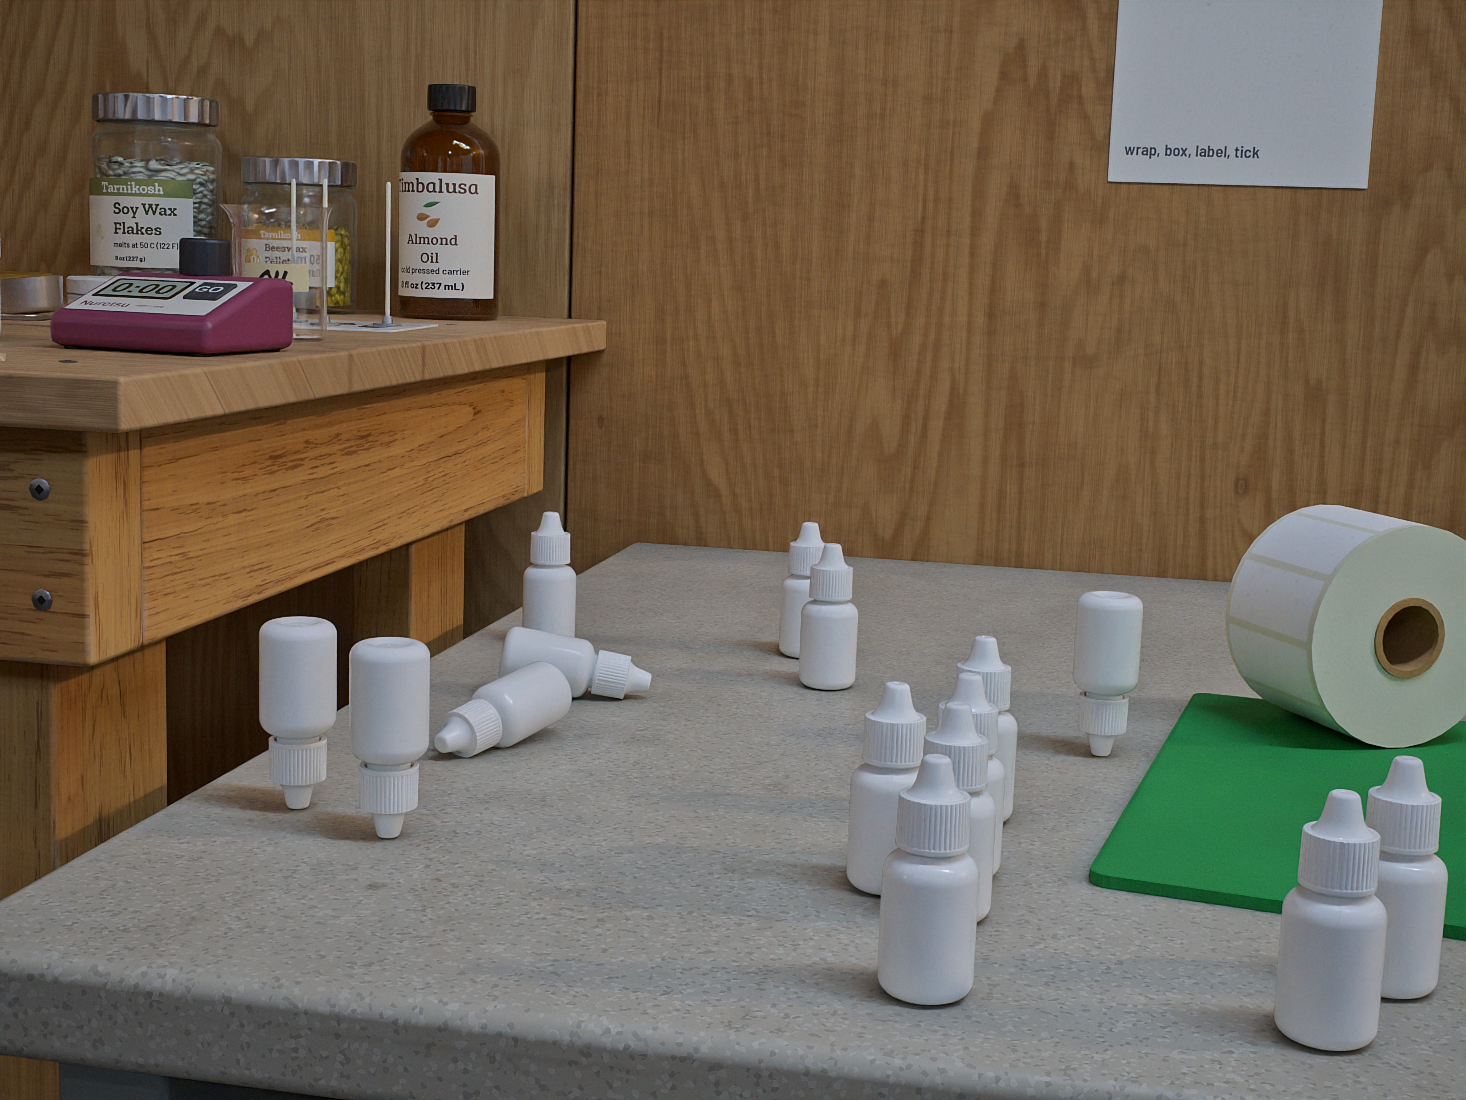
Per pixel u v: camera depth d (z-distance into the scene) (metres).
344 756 0.704
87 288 1.047
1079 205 1.148
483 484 1.095
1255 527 1.154
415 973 0.500
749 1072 0.464
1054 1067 0.456
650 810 0.651
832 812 0.656
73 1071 0.556
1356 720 0.745
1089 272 1.152
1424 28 1.095
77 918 0.531
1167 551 1.166
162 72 1.255
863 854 0.570
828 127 1.172
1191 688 0.865
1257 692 0.796
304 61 1.234
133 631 0.715
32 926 0.524
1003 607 1.047
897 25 1.155
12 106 1.280
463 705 0.711
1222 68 1.120
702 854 0.606
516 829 0.625
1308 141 1.116
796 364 1.197
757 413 1.206
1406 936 0.499
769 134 1.180
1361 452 1.135
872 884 0.569
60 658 0.690
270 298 0.778
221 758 1.317
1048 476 1.175
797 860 0.603
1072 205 1.149
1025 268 1.160
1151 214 1.140
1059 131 1.144
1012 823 0.650
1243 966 0.526
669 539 1.229
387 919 0.539
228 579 0.789
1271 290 1.133
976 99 1.152
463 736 0.702
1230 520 1.156
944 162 1.161
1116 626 0.723
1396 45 1.100
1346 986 0.465
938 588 1.099
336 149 1.238
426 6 1.213
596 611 0.995
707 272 1.200
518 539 1.250
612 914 0.549
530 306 1.227
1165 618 1.031
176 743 1.322
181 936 0.520
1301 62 1.110
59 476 0.679
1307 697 0.749
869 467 1.196
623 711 0.786
